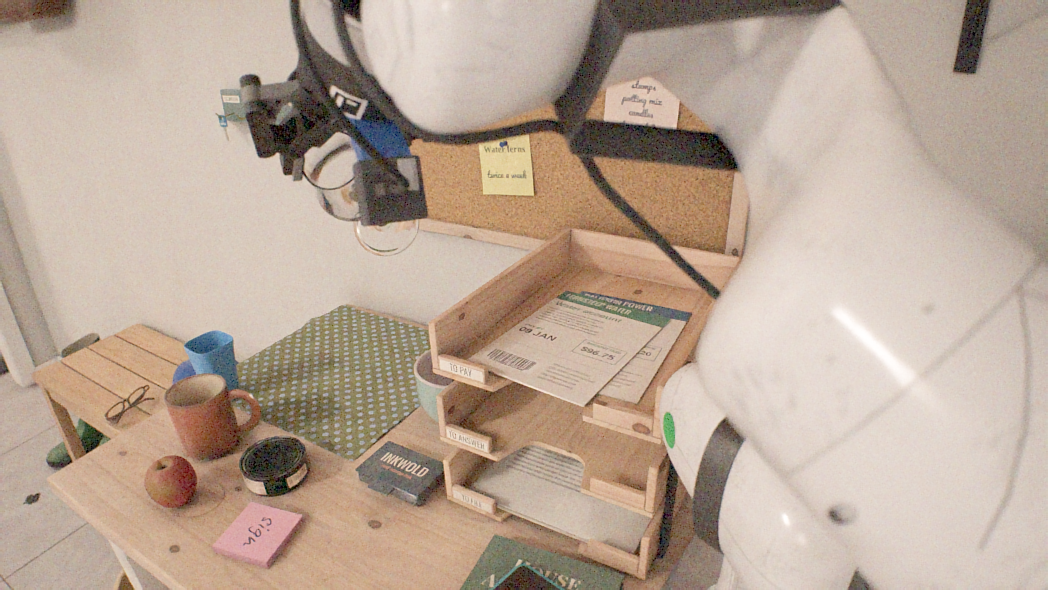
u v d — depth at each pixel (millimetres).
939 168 139
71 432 1639
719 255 790
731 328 144
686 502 745
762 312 136
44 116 1662
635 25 183
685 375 430
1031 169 618
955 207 129
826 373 128
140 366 1585
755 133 224
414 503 744
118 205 1620
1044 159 608
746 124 229
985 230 127
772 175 206
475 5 172
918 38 626
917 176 132
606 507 721
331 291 1287
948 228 125
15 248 2166
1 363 2366
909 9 619
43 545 1575
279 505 748
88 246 1825
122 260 1734
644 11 187
